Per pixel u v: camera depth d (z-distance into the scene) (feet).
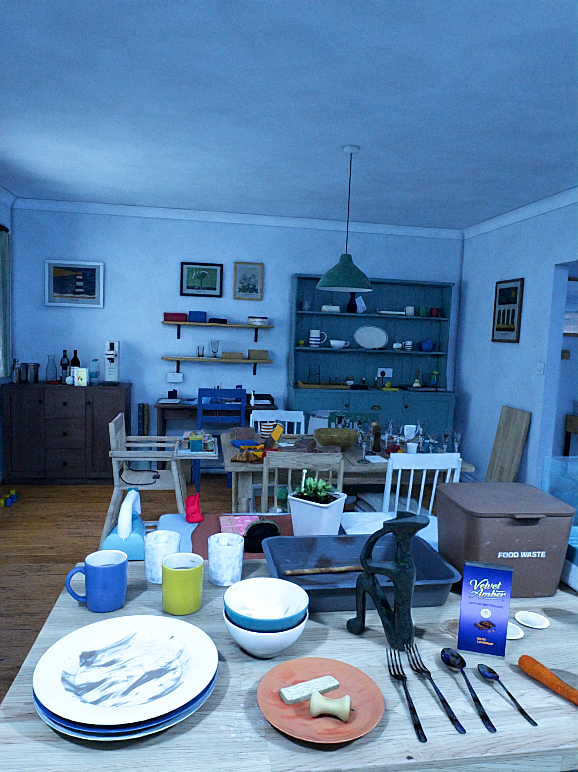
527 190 12.858
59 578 10.148
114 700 2.503
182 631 3.008
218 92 8.204
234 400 17.375
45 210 16.245
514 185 12.492
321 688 2.718
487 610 3.100
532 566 3.819
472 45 6.546
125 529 4.496
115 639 2.949
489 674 2.947
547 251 13.738
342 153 10.803
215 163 11.823
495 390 16.060
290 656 3.061
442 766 2.357
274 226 17.311
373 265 17.926
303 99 8.333
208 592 3.764
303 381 17.516
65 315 16.650
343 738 2.367
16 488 15.417
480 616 3.112
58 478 15.937
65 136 10.430
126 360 17.066
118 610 3.472
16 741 2.341
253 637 2.889
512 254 15.331
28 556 11.029
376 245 17.870
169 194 14.819
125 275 16.790
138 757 2.289
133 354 17.079
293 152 10.871
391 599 3.611
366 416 13.347
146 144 10.735
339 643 3.210
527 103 8.095
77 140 10.640
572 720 2.618
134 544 4.509
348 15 6.040
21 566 10.562
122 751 2.317
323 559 4.298
